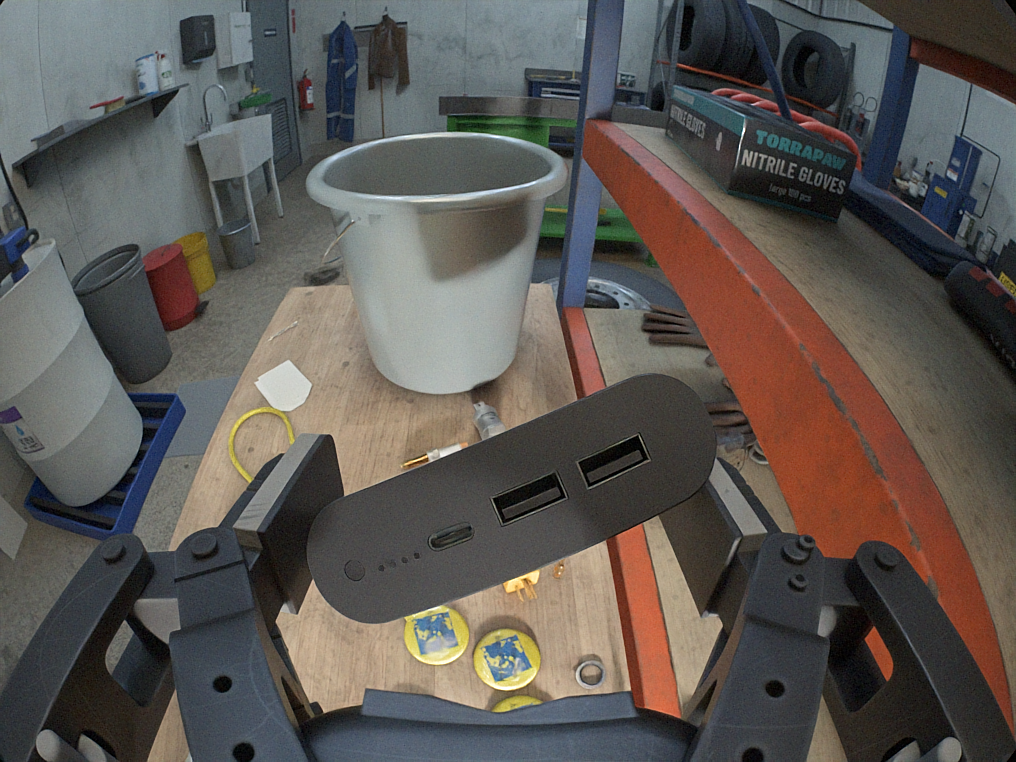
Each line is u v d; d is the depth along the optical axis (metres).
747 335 0.220
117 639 0.916
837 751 0.245
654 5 3.629
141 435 1.435
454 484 0.082
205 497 0.428
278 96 3.530
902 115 0.473
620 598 0.421
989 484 0.113
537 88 3.941
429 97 4.412
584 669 0.330
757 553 0.066
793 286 0.220
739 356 0.229
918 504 0.110
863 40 2.807
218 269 2.621
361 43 3.868
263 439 0.497
